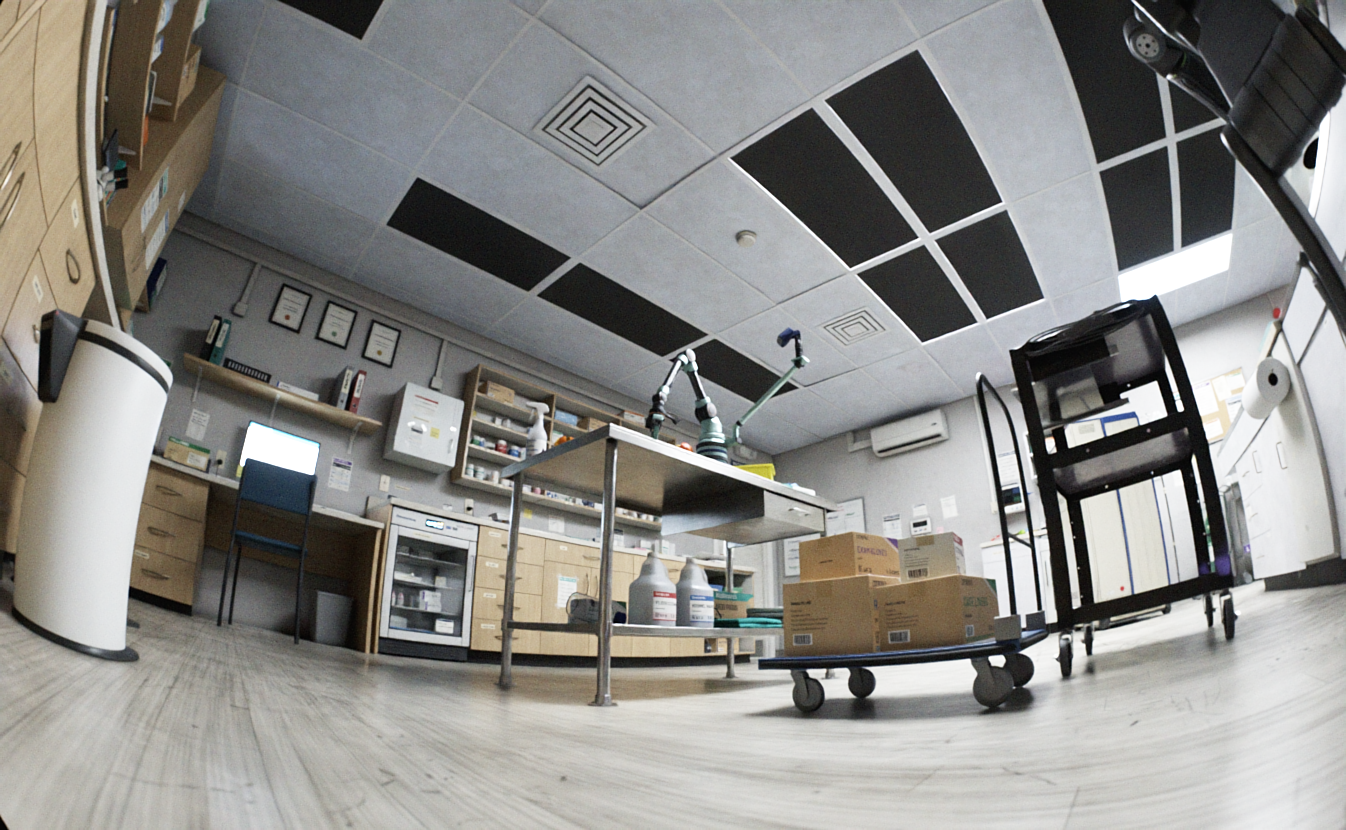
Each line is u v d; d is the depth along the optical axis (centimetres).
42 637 35.3
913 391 536.9
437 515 311.4
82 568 48.5
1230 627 85.3
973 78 214.1
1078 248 319.4
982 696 103.9
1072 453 141.3
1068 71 196.1
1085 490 186.2
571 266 360.5
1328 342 74.0
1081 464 153.9
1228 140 40.9
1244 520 303.6
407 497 354.2
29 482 42.8
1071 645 122.9
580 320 421.8
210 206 263.0
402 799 44.2
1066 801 36.2
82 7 21.9
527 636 329.3
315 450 303.0
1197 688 58.5
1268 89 29.9
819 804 52.5
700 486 245.6
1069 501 187.0
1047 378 158.0
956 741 75.4
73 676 31.6
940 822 40.4
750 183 292.6
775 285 383.3
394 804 42.0
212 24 147.5
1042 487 145.8
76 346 54.6
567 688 200.2
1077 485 178.7
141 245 162.3
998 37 189.5
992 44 193.9
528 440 229.7
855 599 136.0
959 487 524.4
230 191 255.6
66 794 9.6
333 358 335.9
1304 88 23.9
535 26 198.4
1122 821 26.7
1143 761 38.4
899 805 48.1
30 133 26.3
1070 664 123.9
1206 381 359.7
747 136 262.5
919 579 128.2
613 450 184.6
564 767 71.0
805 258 354.5
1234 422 187.7
